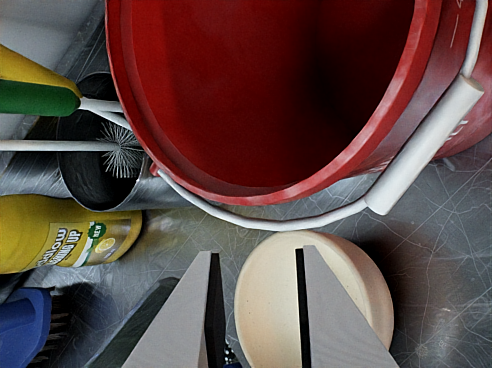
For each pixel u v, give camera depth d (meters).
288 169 0.554
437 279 0.612
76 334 0.869
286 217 0.698
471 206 0.595
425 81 0.448
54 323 0.867
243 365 0.728
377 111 0.425
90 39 0.694
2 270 0.733
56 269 0.889
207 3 0.601
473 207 0.594
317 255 0.223
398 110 0.429
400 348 0.632
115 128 0.693
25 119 0.745
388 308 0.596
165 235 0.787
